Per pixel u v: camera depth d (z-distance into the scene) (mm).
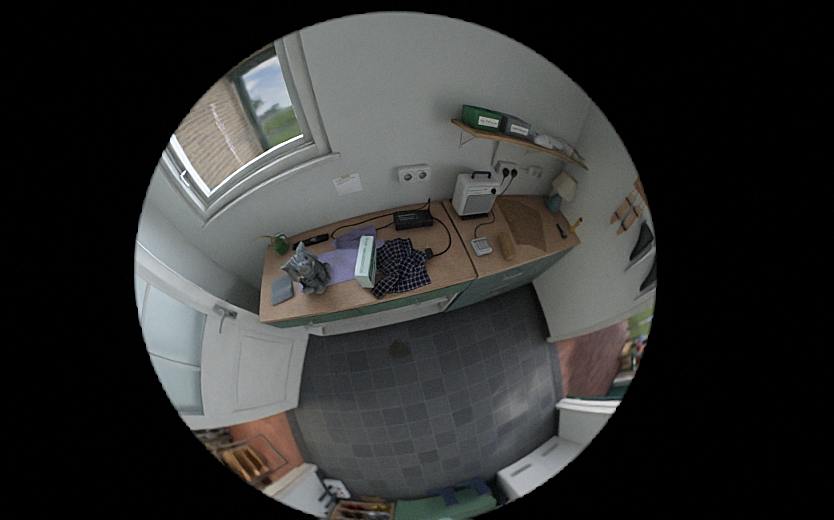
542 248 756
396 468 823
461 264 749
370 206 881
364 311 807
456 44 146
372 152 600
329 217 873
